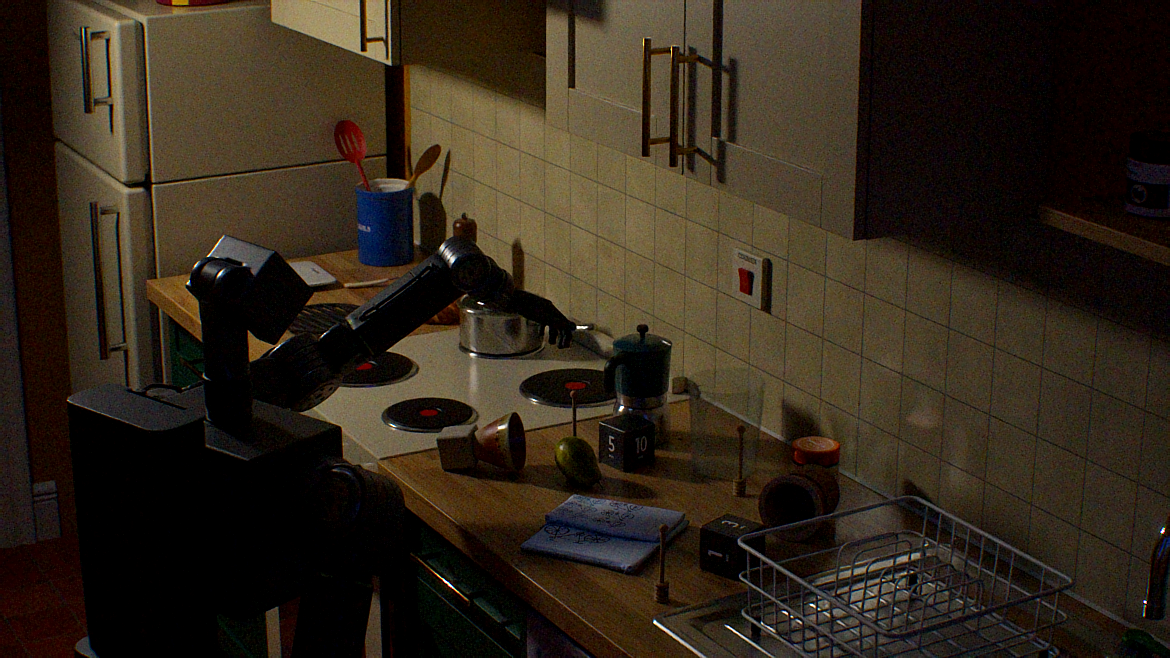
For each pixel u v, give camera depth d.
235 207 4.306
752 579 2.814
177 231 4.254
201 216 4.273
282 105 4.299
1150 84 2.496
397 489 2.588
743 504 3.071
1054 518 2.764
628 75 2.989
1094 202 2.432
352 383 3.570
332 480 2.547
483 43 3.778
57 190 4.647
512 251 4.077
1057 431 2.735
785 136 2.664
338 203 4.425
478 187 4.168
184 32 4.146
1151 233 2.296
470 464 3.185
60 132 4.555
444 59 3.746
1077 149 2.632
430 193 4.375
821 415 3.222
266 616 3.840
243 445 2.577
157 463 2.465
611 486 3.139
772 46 2.659
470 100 4.143
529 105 3.924
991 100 2.609
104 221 4.330
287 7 4.104
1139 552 2.623
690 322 3.526
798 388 3.267
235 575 2.596
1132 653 2.534
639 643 2.626
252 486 2.538
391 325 3.070
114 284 4.330
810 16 2.576
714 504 3.072
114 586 2.579
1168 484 2.558
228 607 2.624
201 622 2.556
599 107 3.061
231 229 4.315
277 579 2.621
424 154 4.248
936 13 2.526
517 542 2.934
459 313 3.757
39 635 4.650
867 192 2.547
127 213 4.190
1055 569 2.542
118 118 4.135
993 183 2.647
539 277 3.992
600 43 3.046
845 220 2.563
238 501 2.558
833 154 2.564
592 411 3.454
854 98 2.508
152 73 4.135
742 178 2.753
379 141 4.435
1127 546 2.642
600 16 3.034
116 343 4.383
